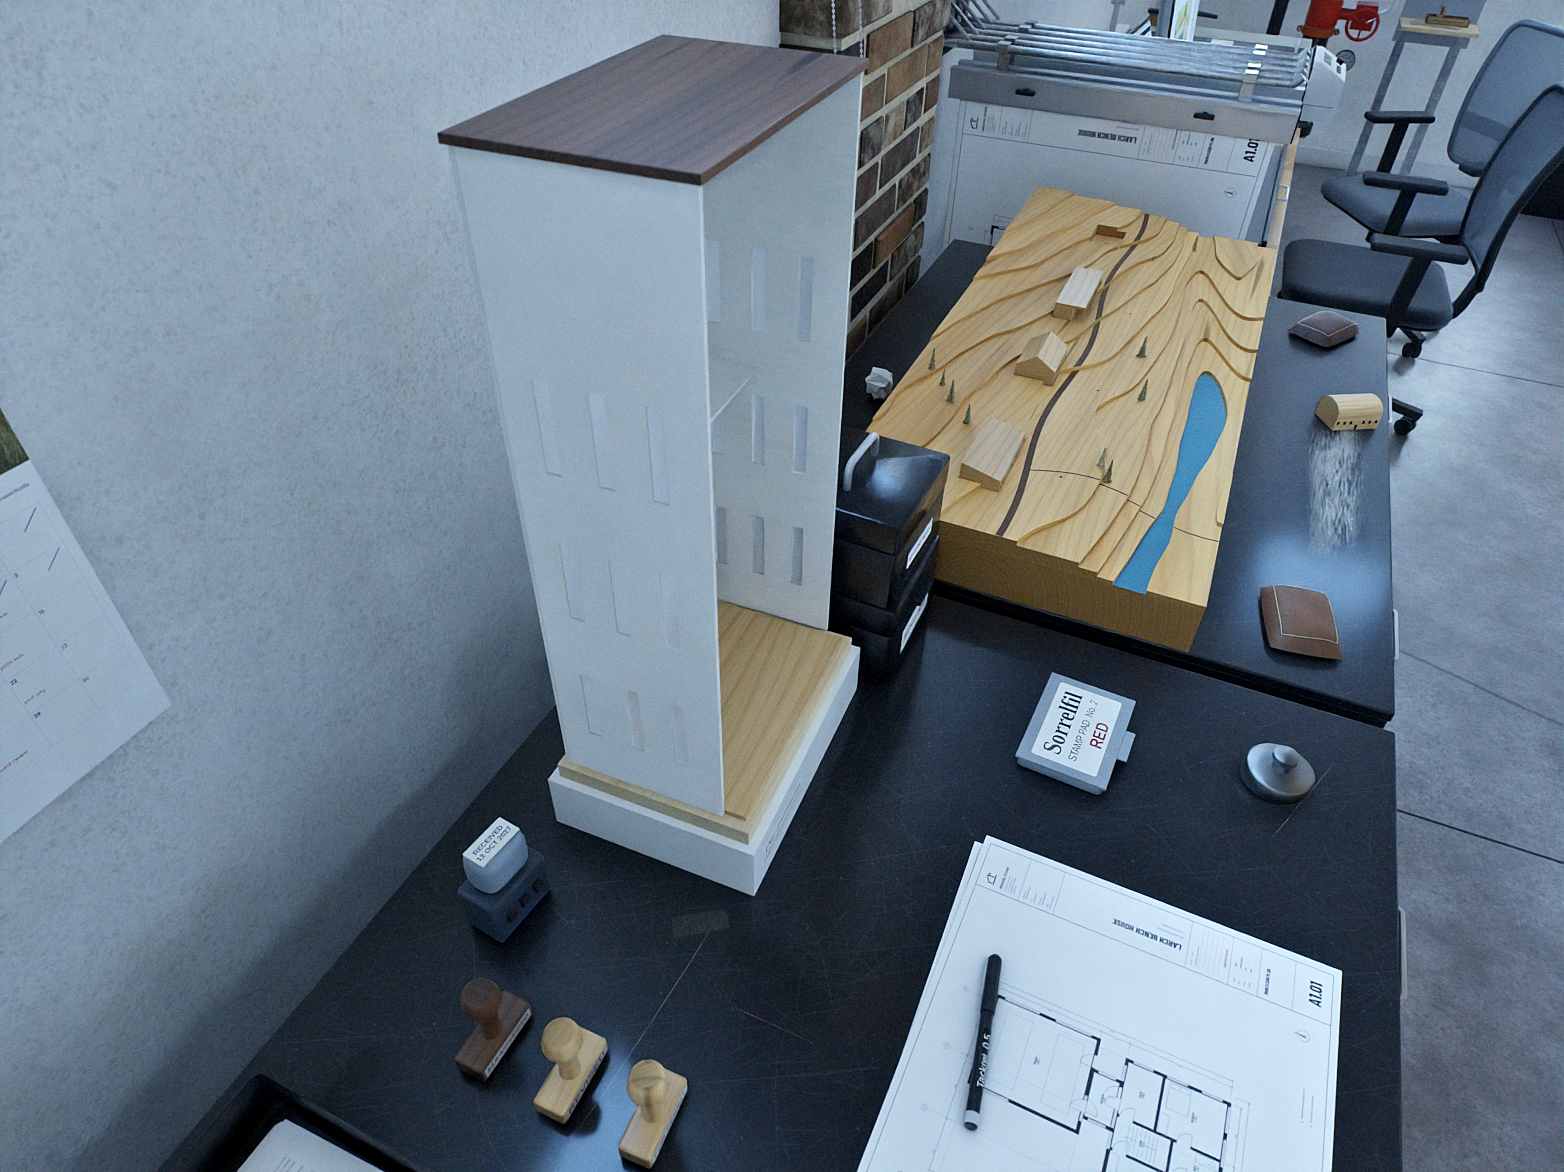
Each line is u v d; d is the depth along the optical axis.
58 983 0.772
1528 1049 1.714
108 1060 0.839
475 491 1.081
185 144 0.676
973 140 2.062
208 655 0.816
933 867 0.889
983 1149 0.710
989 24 2.069
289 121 0.744
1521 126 2.831
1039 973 0.812
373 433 0.916
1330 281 2.984
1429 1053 1.707
